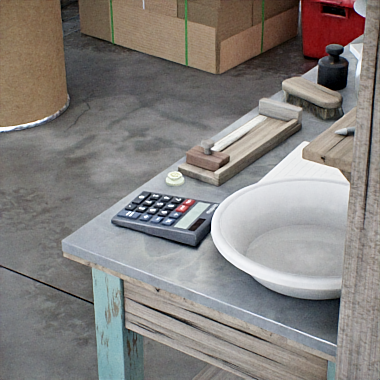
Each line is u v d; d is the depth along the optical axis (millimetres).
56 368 2717
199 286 1622
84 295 3016
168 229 1737
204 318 1696
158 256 1702
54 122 4103
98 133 4009
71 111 4198
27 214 3446
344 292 1249
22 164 3775
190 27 4525
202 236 1739
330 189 1773
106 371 1900
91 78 4512
